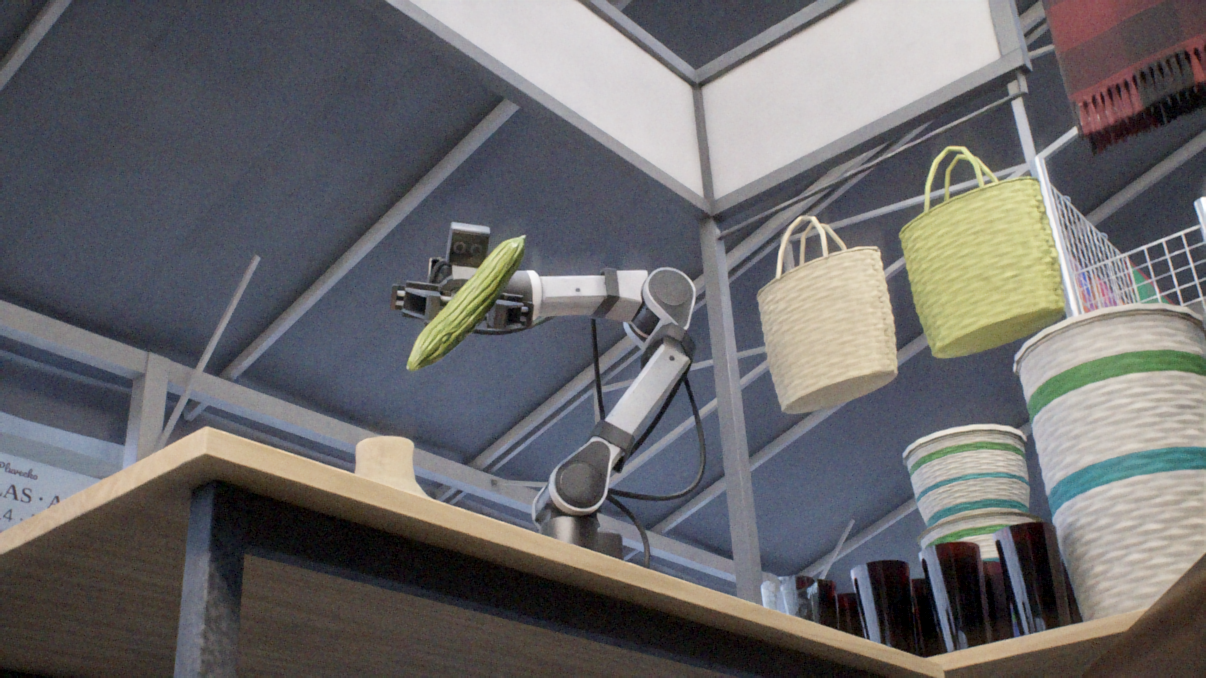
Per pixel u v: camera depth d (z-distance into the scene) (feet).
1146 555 5.448
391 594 3.890
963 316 8.025
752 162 9.838
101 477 24.360
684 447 18.677
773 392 18.235
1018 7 13.873
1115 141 8.028
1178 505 5.472
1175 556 5.402
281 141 12.469
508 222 14.176
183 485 3.050
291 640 4.276
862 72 9.404
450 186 13.594
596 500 4.563
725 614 4.283
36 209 12.317
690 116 10.273
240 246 13.375
